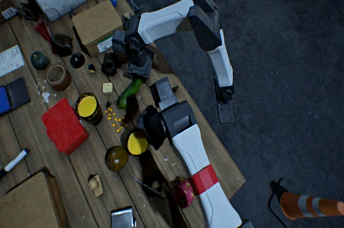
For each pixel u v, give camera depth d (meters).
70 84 0.834
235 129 1.644
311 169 1.570
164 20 0.520
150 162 0.747
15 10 0.885
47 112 0.724
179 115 0.402
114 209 0.687
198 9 0.467
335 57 1.957
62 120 0.718
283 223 1.410
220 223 0.327
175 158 0.757
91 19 0.841
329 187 1.532
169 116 0.401
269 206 1.448
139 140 0.690
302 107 1.750
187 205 0.642
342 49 1.996
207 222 0.338
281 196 1.466
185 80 1.769
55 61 0.866
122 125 0.788
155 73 0.876
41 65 0.818
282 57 1.920
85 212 0.678
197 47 1.898
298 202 1.296
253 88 1.784
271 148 1.608
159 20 0.528
